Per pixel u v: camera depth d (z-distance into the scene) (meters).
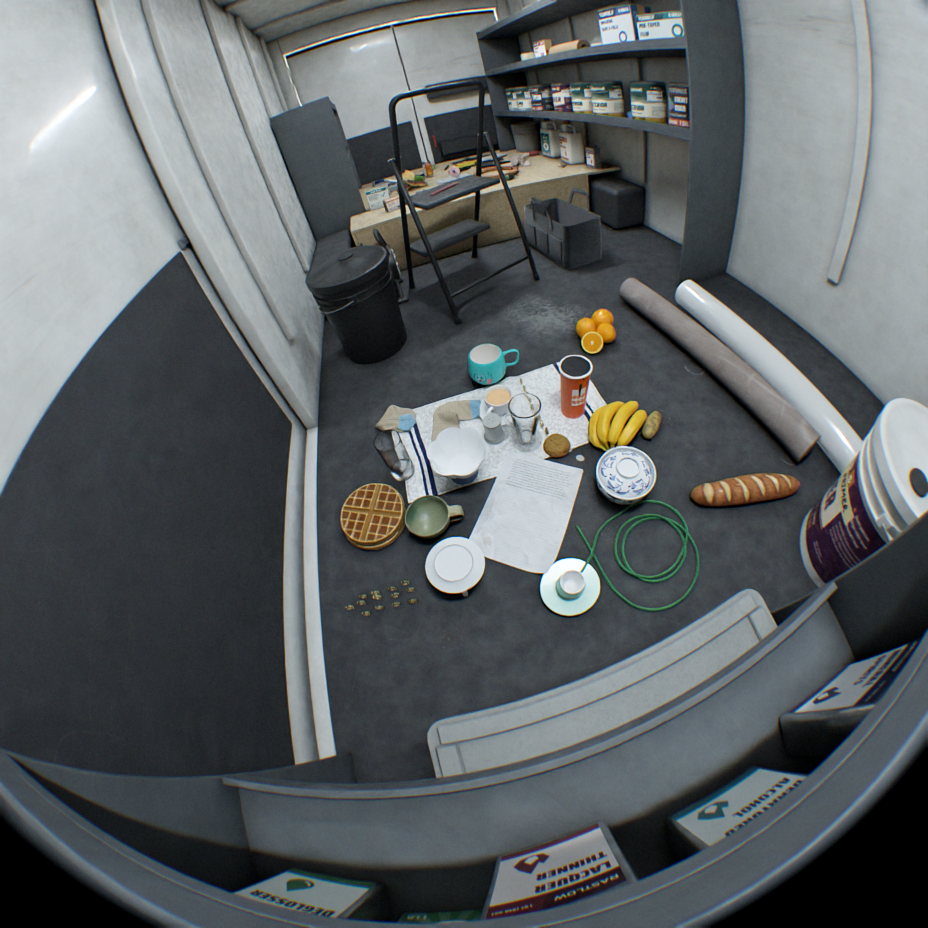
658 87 1.035
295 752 0.421
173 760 0.204
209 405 0.695
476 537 0.798
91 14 0.291
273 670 0.521
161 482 0.477
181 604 0.403
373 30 1.973
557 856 0.102
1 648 0.101
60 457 0.294
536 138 2.395
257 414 0.906
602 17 1.013
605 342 1.149
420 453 1.019
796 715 0.120
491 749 0.287
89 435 0.356
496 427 0.939
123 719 0.189
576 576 0.635
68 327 0.356
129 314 0.500
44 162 0.292
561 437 0.921
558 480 0.854
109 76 0.418
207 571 0.498
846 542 0.343
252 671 0.467
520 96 2.075
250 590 0.589
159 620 0.345
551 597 0.638
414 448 1.037
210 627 0.436
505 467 0.918
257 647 0.518
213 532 0.561
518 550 0.749
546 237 1.623
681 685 0.277
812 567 0.435
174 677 0.308
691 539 0.632
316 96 2.235
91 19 0.298
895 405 0.309
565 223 1.787
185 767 0.210
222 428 0.719
